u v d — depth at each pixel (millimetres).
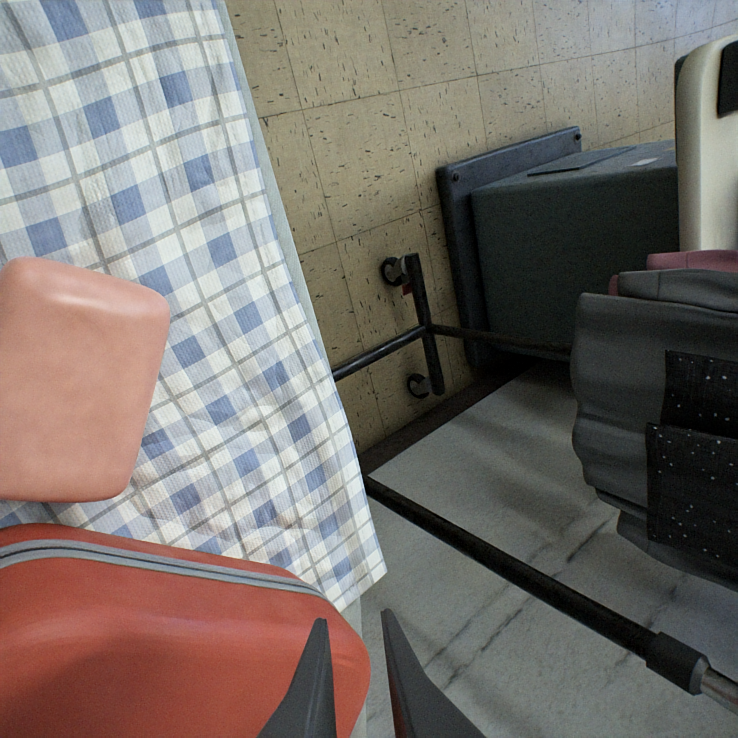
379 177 1386
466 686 821
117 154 218
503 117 1621
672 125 2245
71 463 204
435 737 92
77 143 209
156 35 218
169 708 186
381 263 1439
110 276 209
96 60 208
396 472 1391
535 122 1712
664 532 716
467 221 1537
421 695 103
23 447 193
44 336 191
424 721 96
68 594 170
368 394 1493
